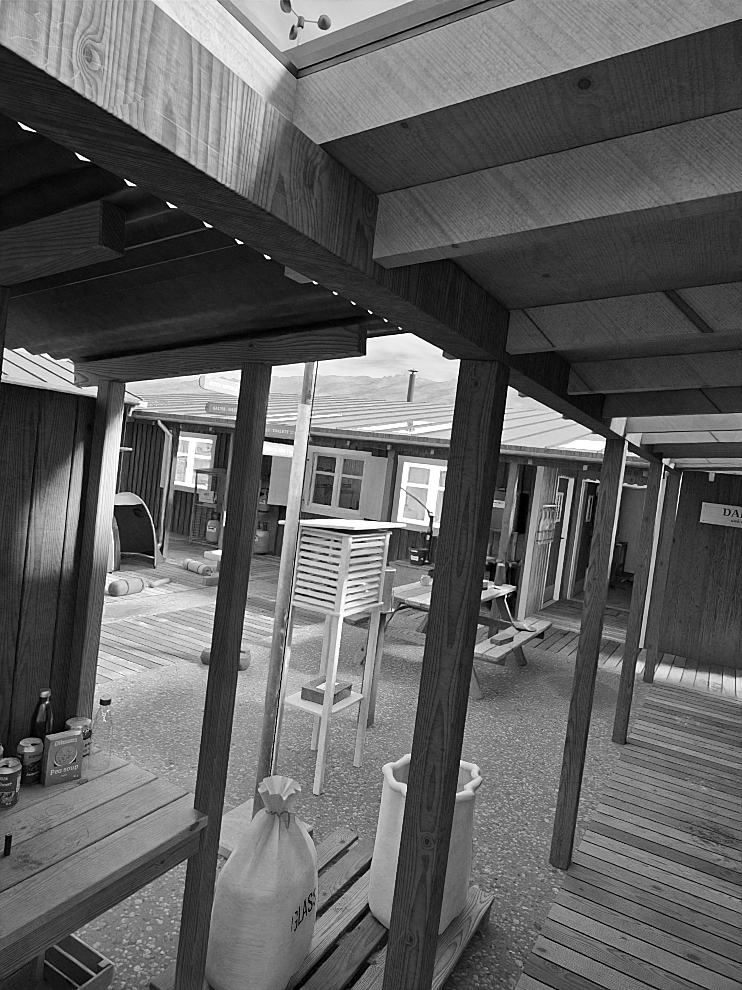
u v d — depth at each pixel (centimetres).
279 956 203.1
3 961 128.9
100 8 50.1
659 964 258.8
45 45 46.8
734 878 324.9
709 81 63.8
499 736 469.5
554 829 317.9
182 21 63.0
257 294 137.2
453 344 128.4
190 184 64.3
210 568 916.5
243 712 457.9
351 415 1085.3
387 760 410.0
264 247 81.4
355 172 83.3
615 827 360.7
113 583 734.1
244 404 172.1
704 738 513.5
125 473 1062.0
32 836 158.1
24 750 177.8
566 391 193.0
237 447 173.0
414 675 585.0
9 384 177.3
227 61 68.6
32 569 190.0
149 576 864.7
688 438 339.4
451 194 83.5
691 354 177.5
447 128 73.0
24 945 132.7
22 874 144.1
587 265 114.0
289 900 205.9
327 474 1133.4
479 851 322.5
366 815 343.1
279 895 202.5
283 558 300.8
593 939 268.7
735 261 110.5
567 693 585.7
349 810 346.0
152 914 253.5
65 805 172.3
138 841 160.7
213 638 175.8
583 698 312.4
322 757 355.6
